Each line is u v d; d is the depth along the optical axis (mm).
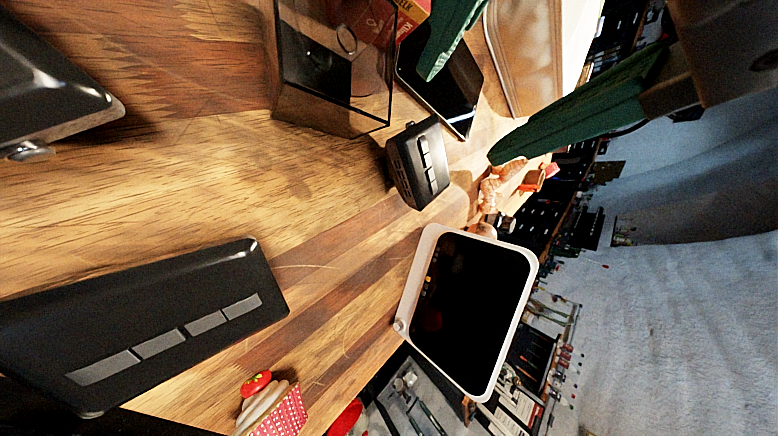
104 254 110
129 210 112
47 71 58
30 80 56
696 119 3257
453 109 281
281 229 171
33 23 81
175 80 110
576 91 85
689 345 1400
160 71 106
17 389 526
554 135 86
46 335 70
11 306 65
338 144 186
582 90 83
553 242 2193
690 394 1212
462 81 278
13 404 528
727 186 2433
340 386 288
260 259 114
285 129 153
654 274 2013
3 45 53
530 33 272
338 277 230
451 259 277
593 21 329
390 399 1532
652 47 64
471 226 432
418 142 175
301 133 162
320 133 172
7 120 57
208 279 97
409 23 156
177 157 119
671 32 1877
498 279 231
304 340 221
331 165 187
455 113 287
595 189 3929
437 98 251
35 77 57
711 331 1399
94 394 81
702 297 1609
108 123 100
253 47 128
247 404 174
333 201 199
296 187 170
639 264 2197
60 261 101
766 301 1367
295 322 206
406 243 305
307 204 181
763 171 2243
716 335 1366
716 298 1553
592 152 4018
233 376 177
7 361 66
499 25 280
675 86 54
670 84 54
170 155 116
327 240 206
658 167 3833
